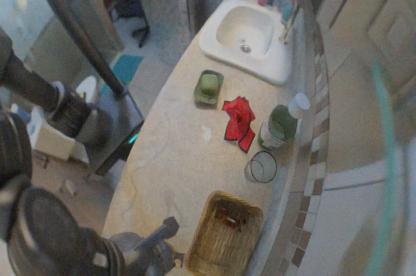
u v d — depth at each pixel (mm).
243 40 731
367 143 124
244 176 421
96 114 433
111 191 1131
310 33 447
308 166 289
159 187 414
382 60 65
